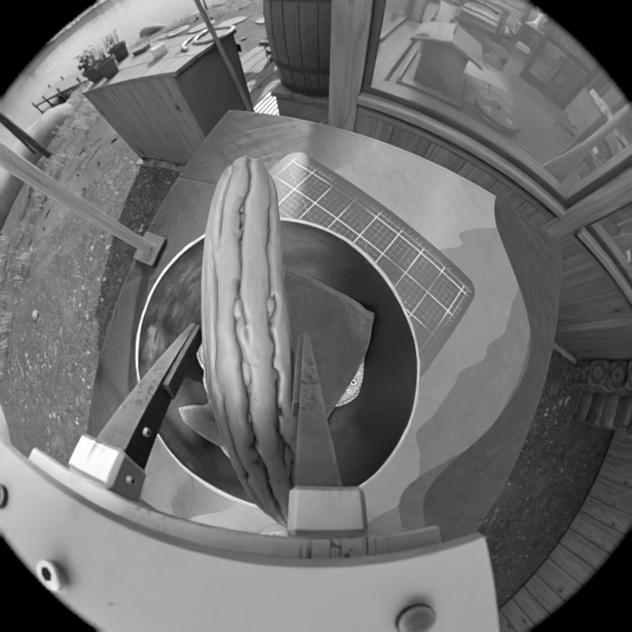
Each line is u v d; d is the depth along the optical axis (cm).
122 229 31.4
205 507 35.9
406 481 36.0
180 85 61.8
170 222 42.2
